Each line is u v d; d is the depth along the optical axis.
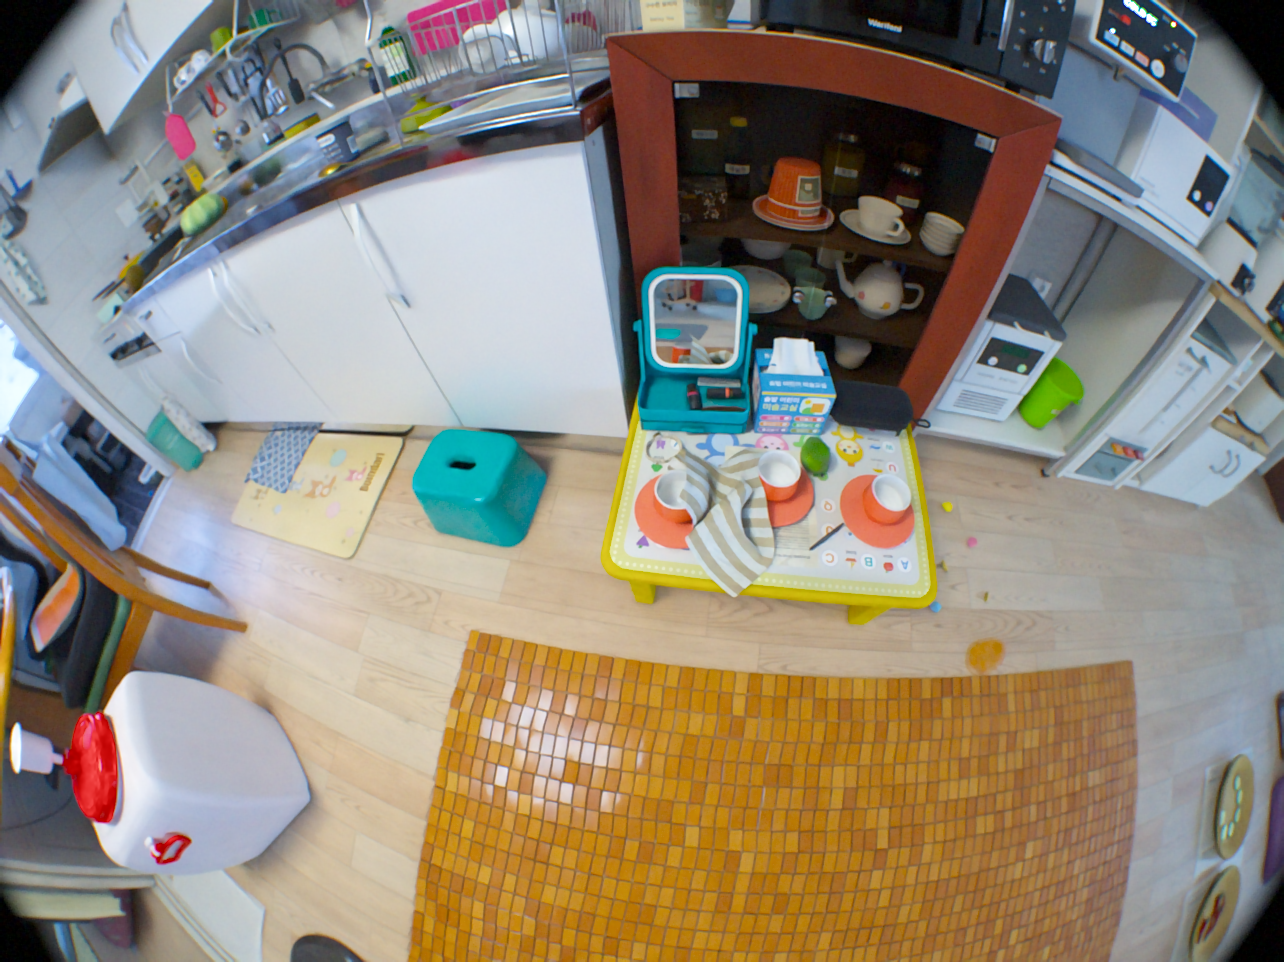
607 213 0.580
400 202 0.509
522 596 0.980
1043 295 0.852
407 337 0.782
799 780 0.717
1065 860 0.457
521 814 0.725
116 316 0.673
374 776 0.766
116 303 0.758
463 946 0.552
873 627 0.864
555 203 0.510
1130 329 0.614
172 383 1.048
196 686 0.611
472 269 0.624
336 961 0.466
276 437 1.345
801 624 0.889
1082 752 0.590
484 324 0.734
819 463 0.717
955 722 0.718
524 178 0.477
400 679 0.889
